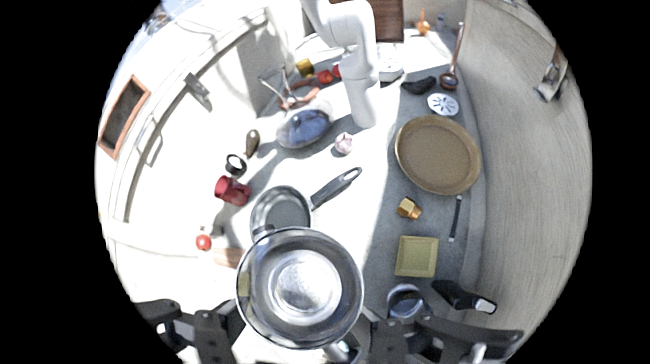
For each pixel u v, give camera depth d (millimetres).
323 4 166
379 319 57
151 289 102
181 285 210
